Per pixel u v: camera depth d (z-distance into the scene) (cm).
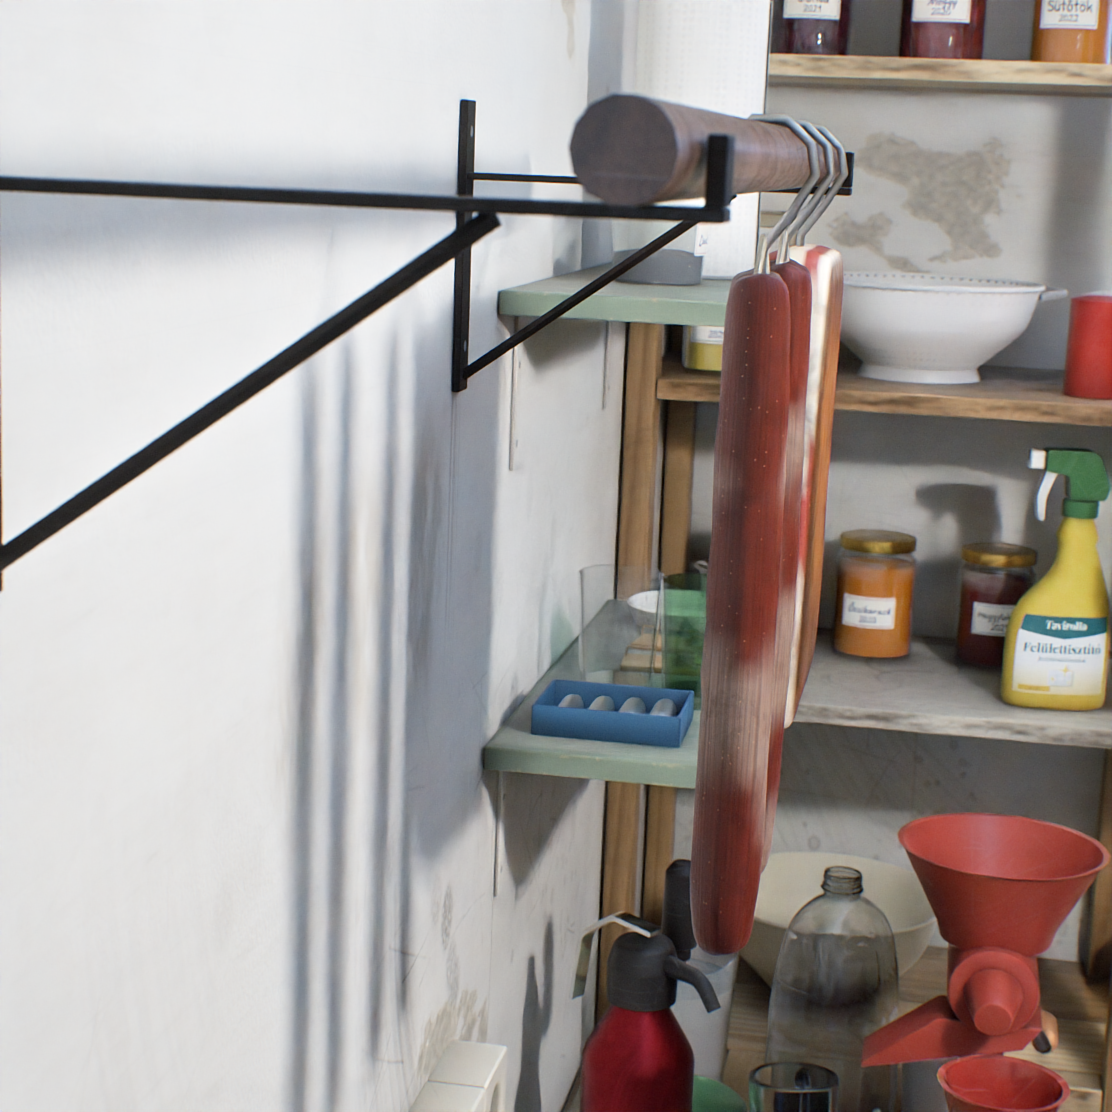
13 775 76.5
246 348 98.1
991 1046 184.6
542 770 156.0
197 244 90.9
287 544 106.5
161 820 91.8
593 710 158.9
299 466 107.5
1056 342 236.6
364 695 123.2
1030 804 246.6
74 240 78.3
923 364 215.3
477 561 150.6
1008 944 183.1
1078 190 233.2
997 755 246.3
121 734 86.5
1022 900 179.6
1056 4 209.3
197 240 90.8
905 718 210.4
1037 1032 183.6
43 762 79.0
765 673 102.9
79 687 81.8
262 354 100.5
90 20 78.2
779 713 115.3
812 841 252.5
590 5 177.9
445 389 137.2
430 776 141.2
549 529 177.2
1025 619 212.2
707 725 103.5
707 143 63.7
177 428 69.3
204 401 93.2
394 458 125.9
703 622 195.2
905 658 233.1
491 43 142.8
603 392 199.4
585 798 206.9
